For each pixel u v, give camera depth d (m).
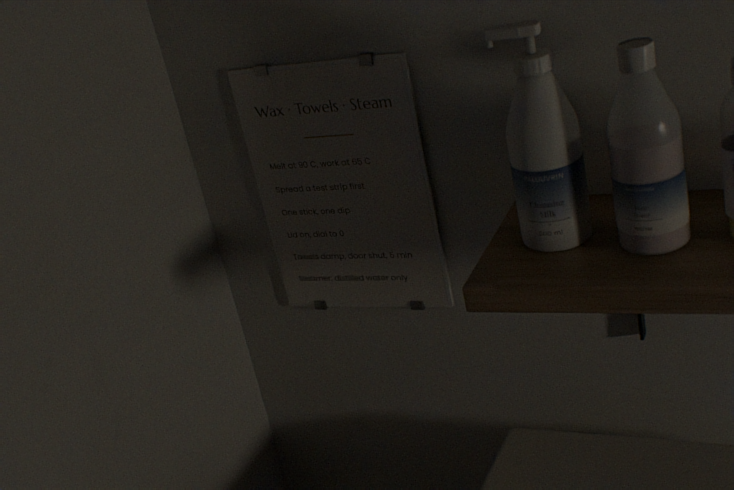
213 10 1.236
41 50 1.105
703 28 1.046
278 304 1.402
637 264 1.004
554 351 1.277
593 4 1.073
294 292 1.372
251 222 1.357
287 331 1.418
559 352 1.276
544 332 1.270
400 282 1.304
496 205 1.216
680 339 1.209
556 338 1.268
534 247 1.068
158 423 1.276
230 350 1.419
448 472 1.426
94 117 1.178
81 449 1.153
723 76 1.059
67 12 1.142
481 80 1.154
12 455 1.062
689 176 1.118
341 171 1.262
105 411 1.189
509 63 1.133
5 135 1.058
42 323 1.101
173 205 1.307
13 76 1.069
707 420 1.244
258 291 1.405
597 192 1.164
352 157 1.248
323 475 1.515
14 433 1.065
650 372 1.242
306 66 1.216
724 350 1.195
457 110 1.180
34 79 1.096
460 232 1.250
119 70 1.218
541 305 1.013
